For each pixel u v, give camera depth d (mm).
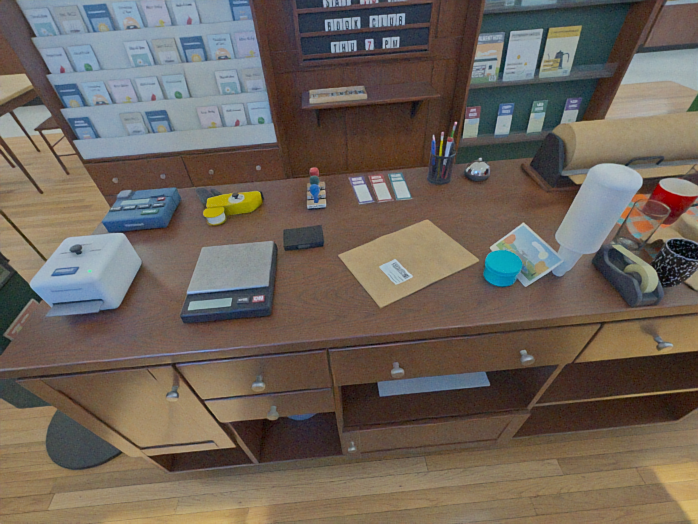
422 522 1224
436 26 2105
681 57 4980
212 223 1025
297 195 1129
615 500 1238
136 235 1019
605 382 1125
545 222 953
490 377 1182
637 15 2045
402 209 1037
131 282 857
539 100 2438
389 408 1125
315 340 716
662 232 851
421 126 2534
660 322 766
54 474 1409
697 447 1345
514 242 850
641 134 982
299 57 2126
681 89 4079
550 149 1042
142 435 994
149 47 1944
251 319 764
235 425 1066
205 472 1382
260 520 1256
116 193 2347
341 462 1380
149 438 1013
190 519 1270
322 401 916
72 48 1914
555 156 1022
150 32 1896
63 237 2616
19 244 2583
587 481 1286
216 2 1870
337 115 2433
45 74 1952
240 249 878
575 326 755
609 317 736
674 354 1183
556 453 1359
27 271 2351
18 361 719
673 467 1301
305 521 1246
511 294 773
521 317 726
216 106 2082
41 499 1346
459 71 2254
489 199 1049
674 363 1159
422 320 736
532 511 1229
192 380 790
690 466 1301
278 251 928
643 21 2011
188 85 2044
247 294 775
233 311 745
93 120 2089
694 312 749
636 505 1224
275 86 2232
